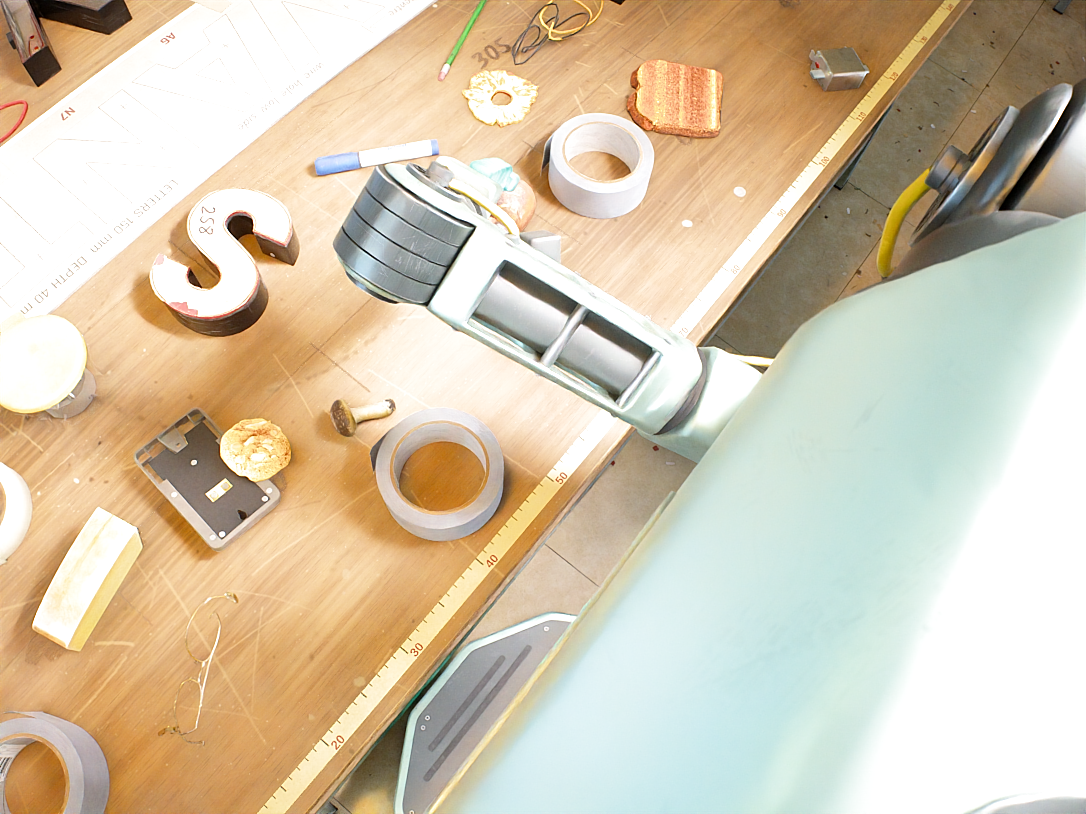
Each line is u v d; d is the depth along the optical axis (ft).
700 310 2.625
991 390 0.413
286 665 2.112
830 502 0.422
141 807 1.939
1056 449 0.384
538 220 2.721
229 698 2.066
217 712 2.050
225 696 2.067
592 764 0.385
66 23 2.970
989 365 0.426
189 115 2.794
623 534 5.015
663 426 1.720
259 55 2.926
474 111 2.867
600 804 0.366
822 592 0.385
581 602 4.834
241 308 2.388
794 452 0.463
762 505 0.448
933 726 0.328
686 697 0.384
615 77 3.008
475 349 2.516
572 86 2.974
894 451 0.422
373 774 4.372
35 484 2.249
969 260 0.497
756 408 0.512
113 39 2.951
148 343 2.450
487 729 3.717
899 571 0.369
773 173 2.877
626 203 2.691
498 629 4.739
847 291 5.836
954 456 0.398
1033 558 0.360
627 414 1.679
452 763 3.645
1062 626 0.348
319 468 2.333
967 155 0.817
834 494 0.424
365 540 2.261
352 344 2.495
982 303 0.462
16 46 2.749
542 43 2.986
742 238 2.751
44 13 2.953
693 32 3.141
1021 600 0.352
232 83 2.864
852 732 0.331
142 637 2.108
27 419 2.324
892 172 6.331
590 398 1.648
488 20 3.089
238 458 2.210
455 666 3.823
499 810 0.393
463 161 2.799
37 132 2.731
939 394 0.432
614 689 0.412
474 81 2.930
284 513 2.274
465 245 1.474
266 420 2.379
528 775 0.400
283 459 2.281
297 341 2.487
